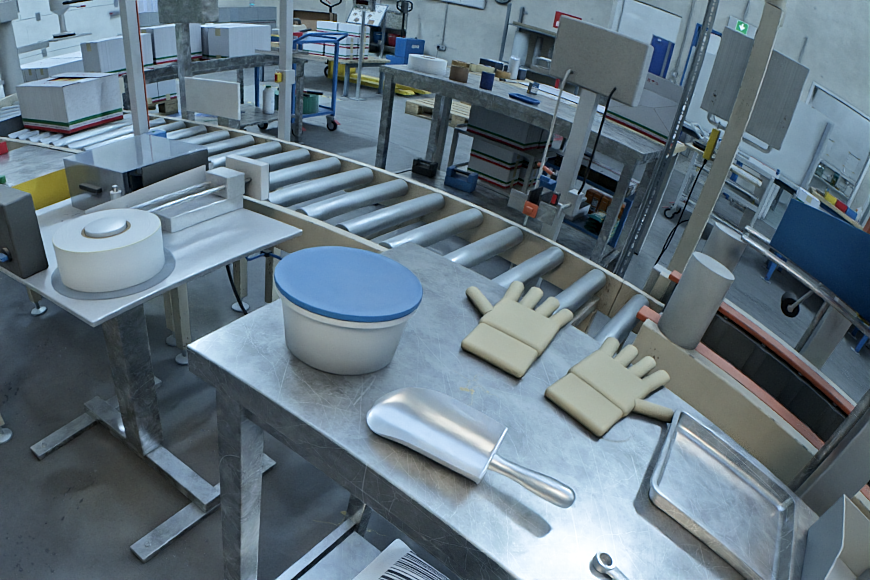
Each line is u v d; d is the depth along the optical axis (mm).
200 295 2158
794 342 2222
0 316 2177
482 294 647
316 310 502
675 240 2850
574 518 468
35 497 1612
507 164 2510
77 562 1484
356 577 1160
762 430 613
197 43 2589
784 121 1053
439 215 1259
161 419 1758
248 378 577
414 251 742
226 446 731
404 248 747
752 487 484
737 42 958
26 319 2143
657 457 510
